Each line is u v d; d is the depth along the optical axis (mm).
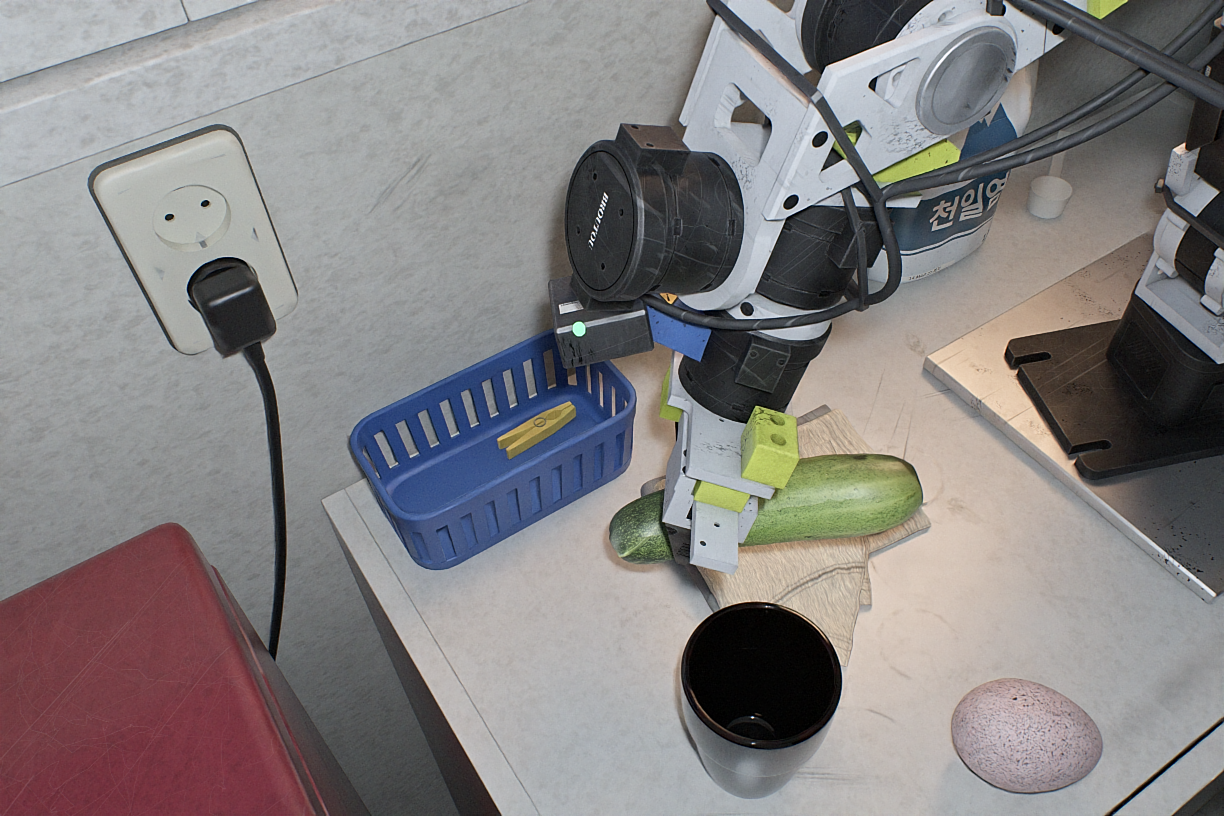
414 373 698
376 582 674
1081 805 562
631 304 425
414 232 621
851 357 788
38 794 467
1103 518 683
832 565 650
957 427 739
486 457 735
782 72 360
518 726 605
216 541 695
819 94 347
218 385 612
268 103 517
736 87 403
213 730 484
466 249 653
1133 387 718
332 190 570
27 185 477
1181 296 675
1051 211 878
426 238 629
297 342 625
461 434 736
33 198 482
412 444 743
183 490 649
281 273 574
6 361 527
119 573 544
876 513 529
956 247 826
